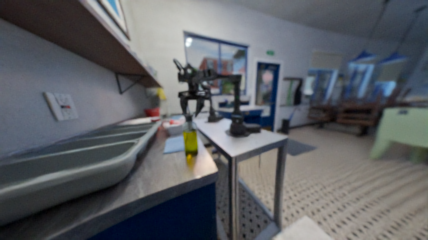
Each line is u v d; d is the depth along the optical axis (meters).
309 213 0.935
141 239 0.256
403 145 2.228
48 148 0.336
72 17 0.311
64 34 0.382
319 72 3.357
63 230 0.195
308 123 3.549
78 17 0.309
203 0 1.690
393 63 4.688
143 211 0.246
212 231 0.343
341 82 3.772
